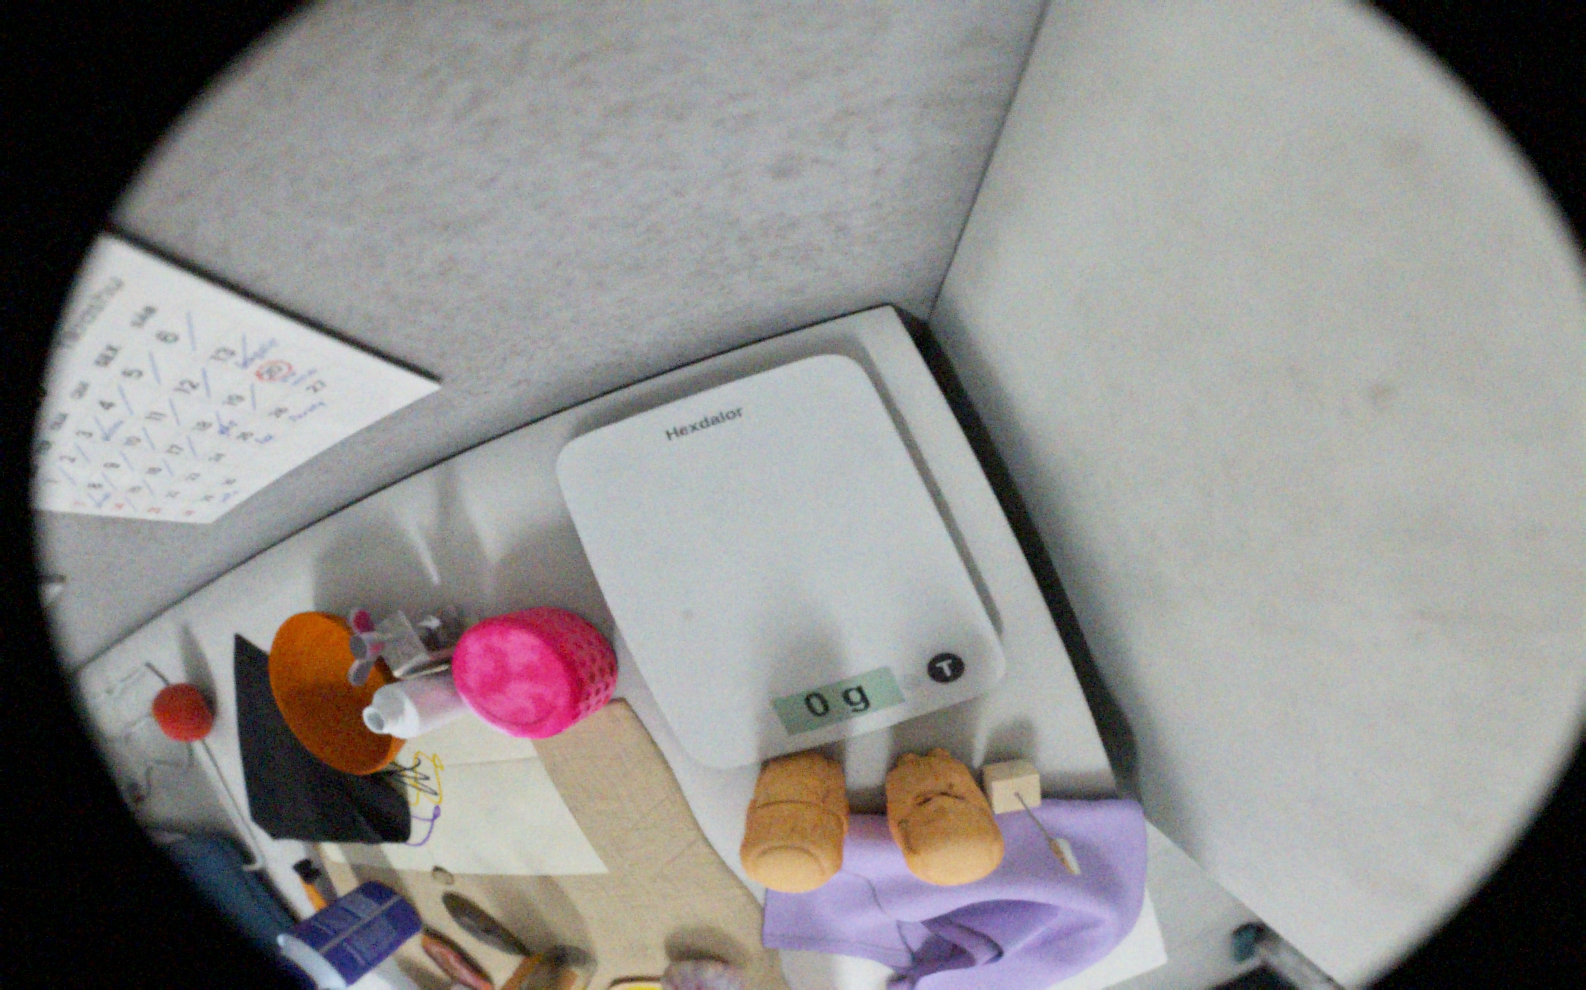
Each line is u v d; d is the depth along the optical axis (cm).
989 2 9.4
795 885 17.9
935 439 30.0
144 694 27.5
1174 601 21.2
